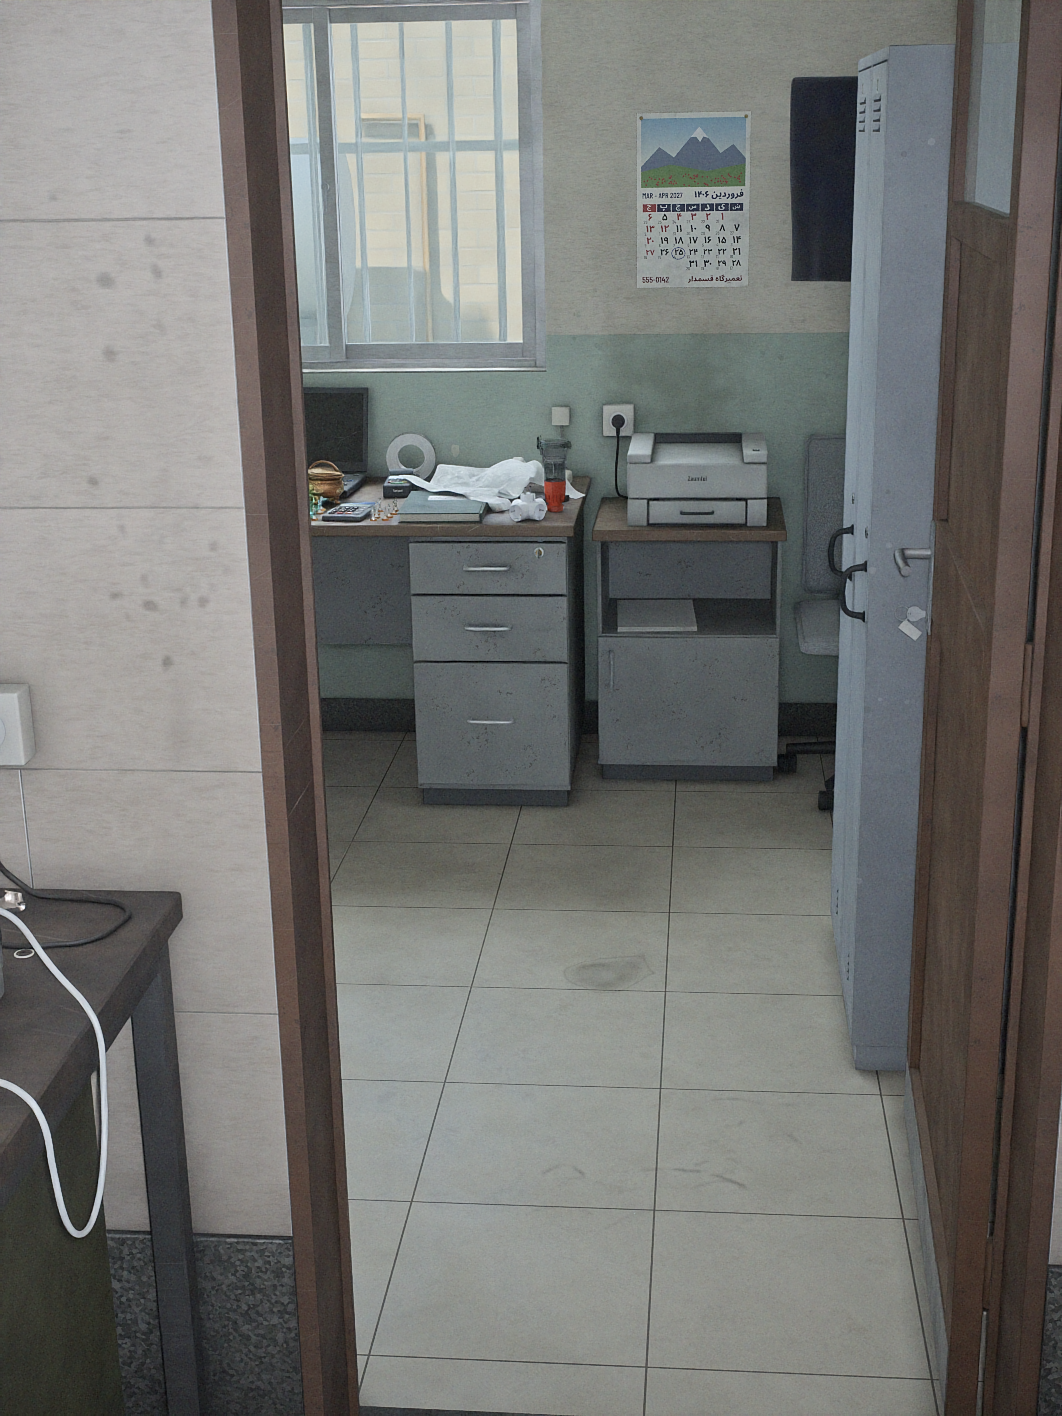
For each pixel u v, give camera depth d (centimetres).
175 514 197.1
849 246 473.1
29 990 185.1
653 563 518.0
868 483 316.2
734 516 472.5
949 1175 262.9
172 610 200.4
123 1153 221.8
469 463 516.3
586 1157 314.5
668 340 501.0
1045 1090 208.1
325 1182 229.8
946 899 275.3
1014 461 207.3
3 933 198.6
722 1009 366.6
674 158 486.6
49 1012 180.3
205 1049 216.5
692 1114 327.6
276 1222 222.8
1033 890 212.8
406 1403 254.2
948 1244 262.3
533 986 378.0
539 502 458.5
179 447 194.8
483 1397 255.1
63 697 204.6
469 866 440.8
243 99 183.9
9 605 201.9
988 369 236.1
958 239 262.4
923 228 295.7
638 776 497.6
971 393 255.5
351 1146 319.3
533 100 491.4
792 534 514.0
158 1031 208.6
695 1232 292.4
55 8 182.4
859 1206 298.7
